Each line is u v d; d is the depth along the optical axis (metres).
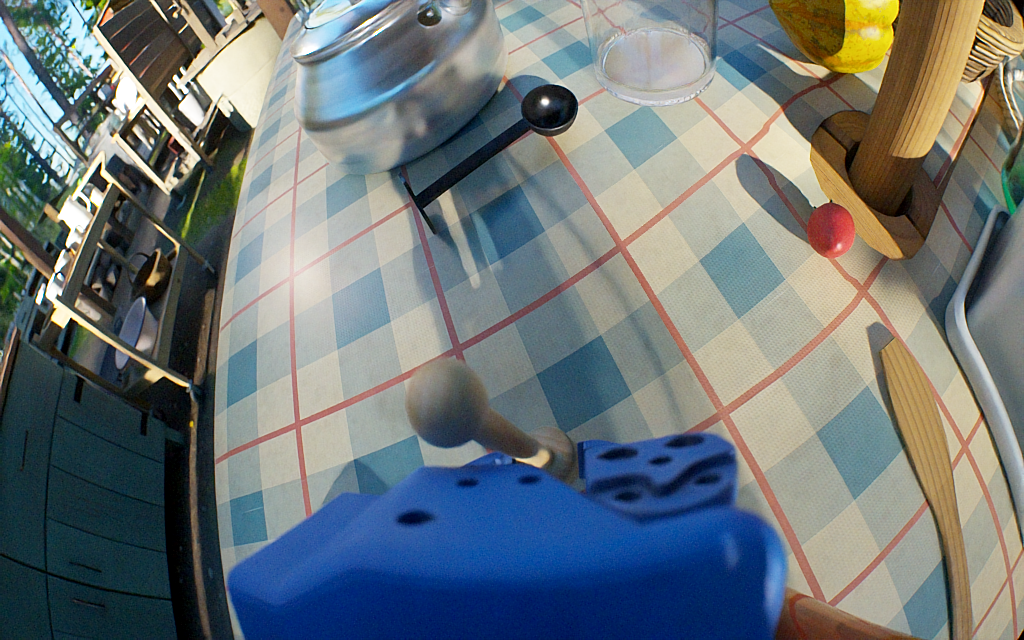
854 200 0.130
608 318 0.156
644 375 0.137
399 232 0.228
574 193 0.197
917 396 0.073
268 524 0.148
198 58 1.969
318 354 0.198
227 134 2.811
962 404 0.057
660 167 0.186
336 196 0.272
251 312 0.238
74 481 0.568
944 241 0.092
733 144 0.175
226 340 0.236
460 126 0.252
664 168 0.184
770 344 0.121
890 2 0.100
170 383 1.394
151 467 0.923
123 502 0.721
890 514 0.060
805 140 0.157
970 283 0.068
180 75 4.610
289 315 0.222
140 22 1.901
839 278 0.118
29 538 0.286
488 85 0.254
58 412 0.626
